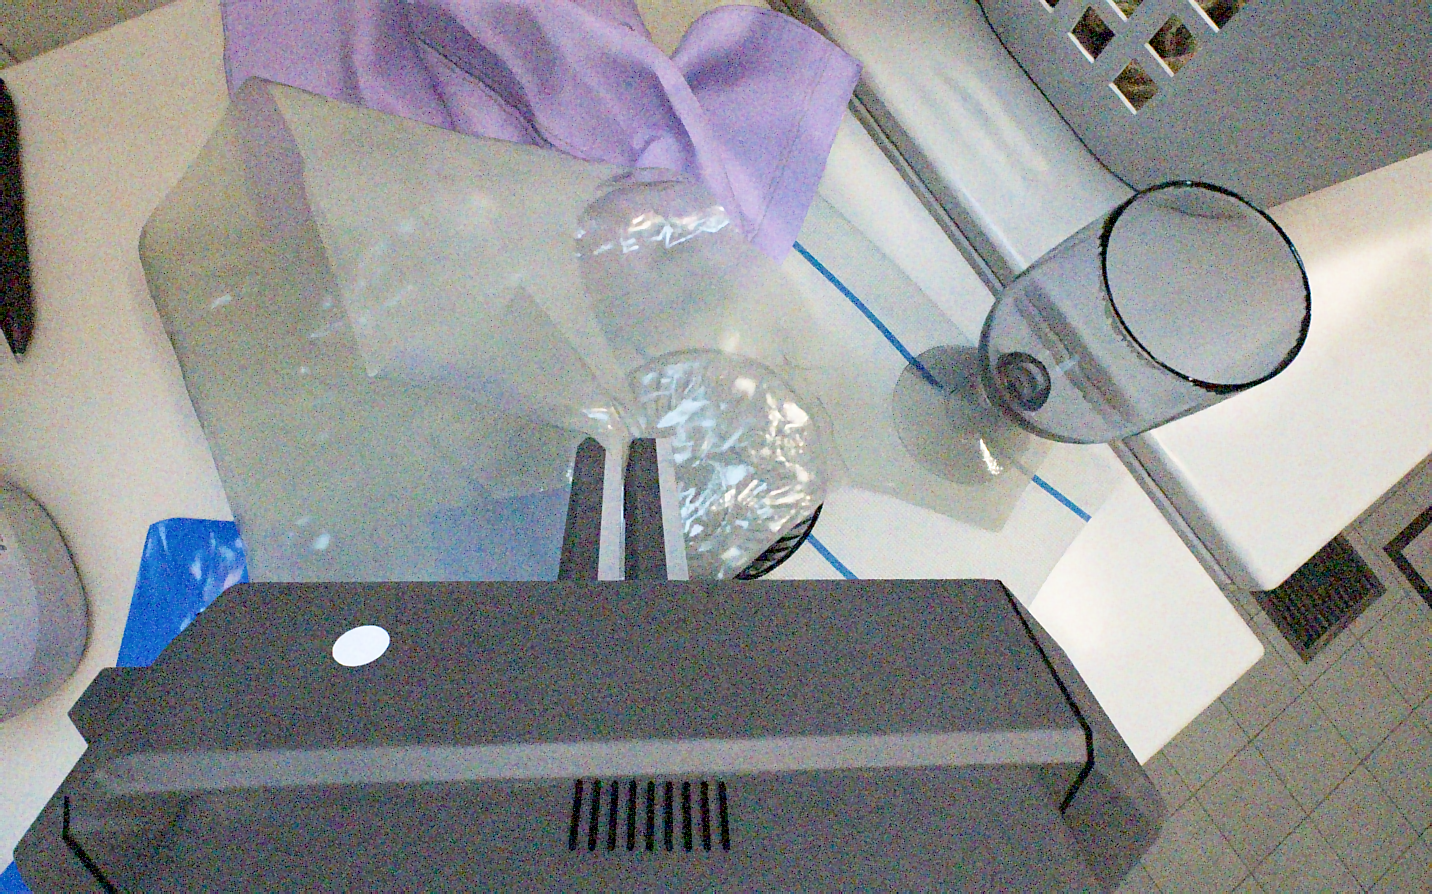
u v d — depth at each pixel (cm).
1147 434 36.0
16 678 24.7
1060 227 37.8
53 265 31.1
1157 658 33.3
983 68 39.4
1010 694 7.2
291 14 34.8
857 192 36.8
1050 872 5.9
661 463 13.2
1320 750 122.4
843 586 8.4
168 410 30.4
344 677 6.9
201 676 6.8
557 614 7.7
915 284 35.8
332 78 33.6
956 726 6.8
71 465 29.5
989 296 36.4
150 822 6.3
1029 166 38.4
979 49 39.7
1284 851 117.9
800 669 7.3
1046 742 6.8
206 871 5.5
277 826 5.9
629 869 5.7
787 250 35.3
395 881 5.6
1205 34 29.7
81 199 31.9
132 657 28.1
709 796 6.3
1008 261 37.4
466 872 5.6
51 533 27.9
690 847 5.9
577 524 11.1
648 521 11.3
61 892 6.8
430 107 34.7
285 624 7.4
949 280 36.3
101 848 6.4
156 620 28.4
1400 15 24.0
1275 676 124.3
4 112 31.5
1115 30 33.2
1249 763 120.4
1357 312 38.9
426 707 6.6
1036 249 37.3
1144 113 34.5
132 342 30.8
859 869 5.8
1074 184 38.5
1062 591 33.4
